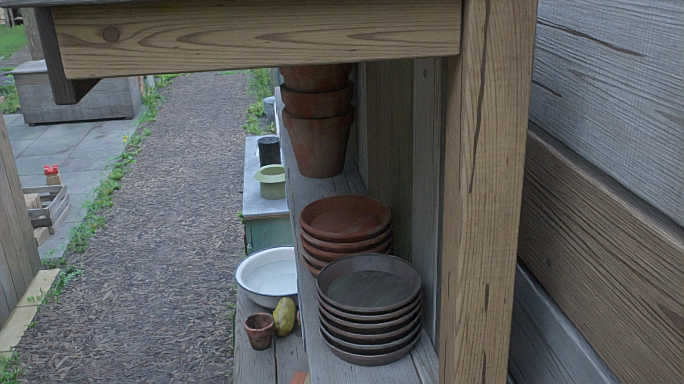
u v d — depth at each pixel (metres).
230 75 8.405
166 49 0.383
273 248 1.881
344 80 1.062
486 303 0.476
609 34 0.411
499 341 0.491
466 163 0.428
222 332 3.072
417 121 0.662
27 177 5.139
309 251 0.787
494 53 0.400
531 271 0.575
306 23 0.388
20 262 3.400
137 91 6.842
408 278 0.674
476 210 0.443
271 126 6.063
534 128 0.564
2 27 12.968
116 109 6.530
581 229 0.471
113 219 4.325
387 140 0.845
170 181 4.943
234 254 3.799
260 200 2.688
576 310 0.491
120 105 6.519
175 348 2.966
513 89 0.411
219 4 0.377
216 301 3.327
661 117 0.364
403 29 0.397
